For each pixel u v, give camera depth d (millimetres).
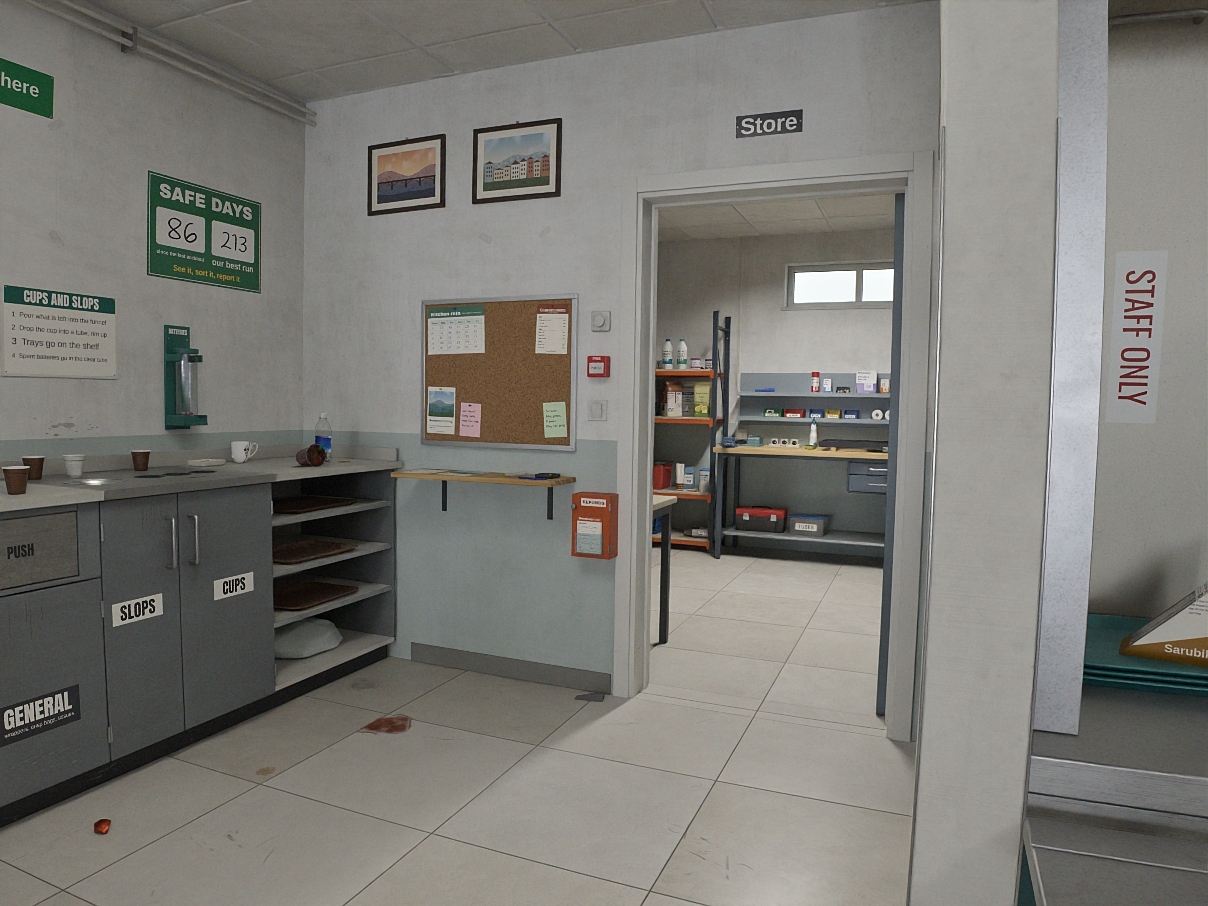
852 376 6525
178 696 2606
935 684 758
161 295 3150
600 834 2236
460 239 3527
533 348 3395
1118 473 1203
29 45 2592
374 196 3690
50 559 2194
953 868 758
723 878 2026
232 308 3489
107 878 1927
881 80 2817
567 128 3302
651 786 2532
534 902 1913
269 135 3632
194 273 3289
